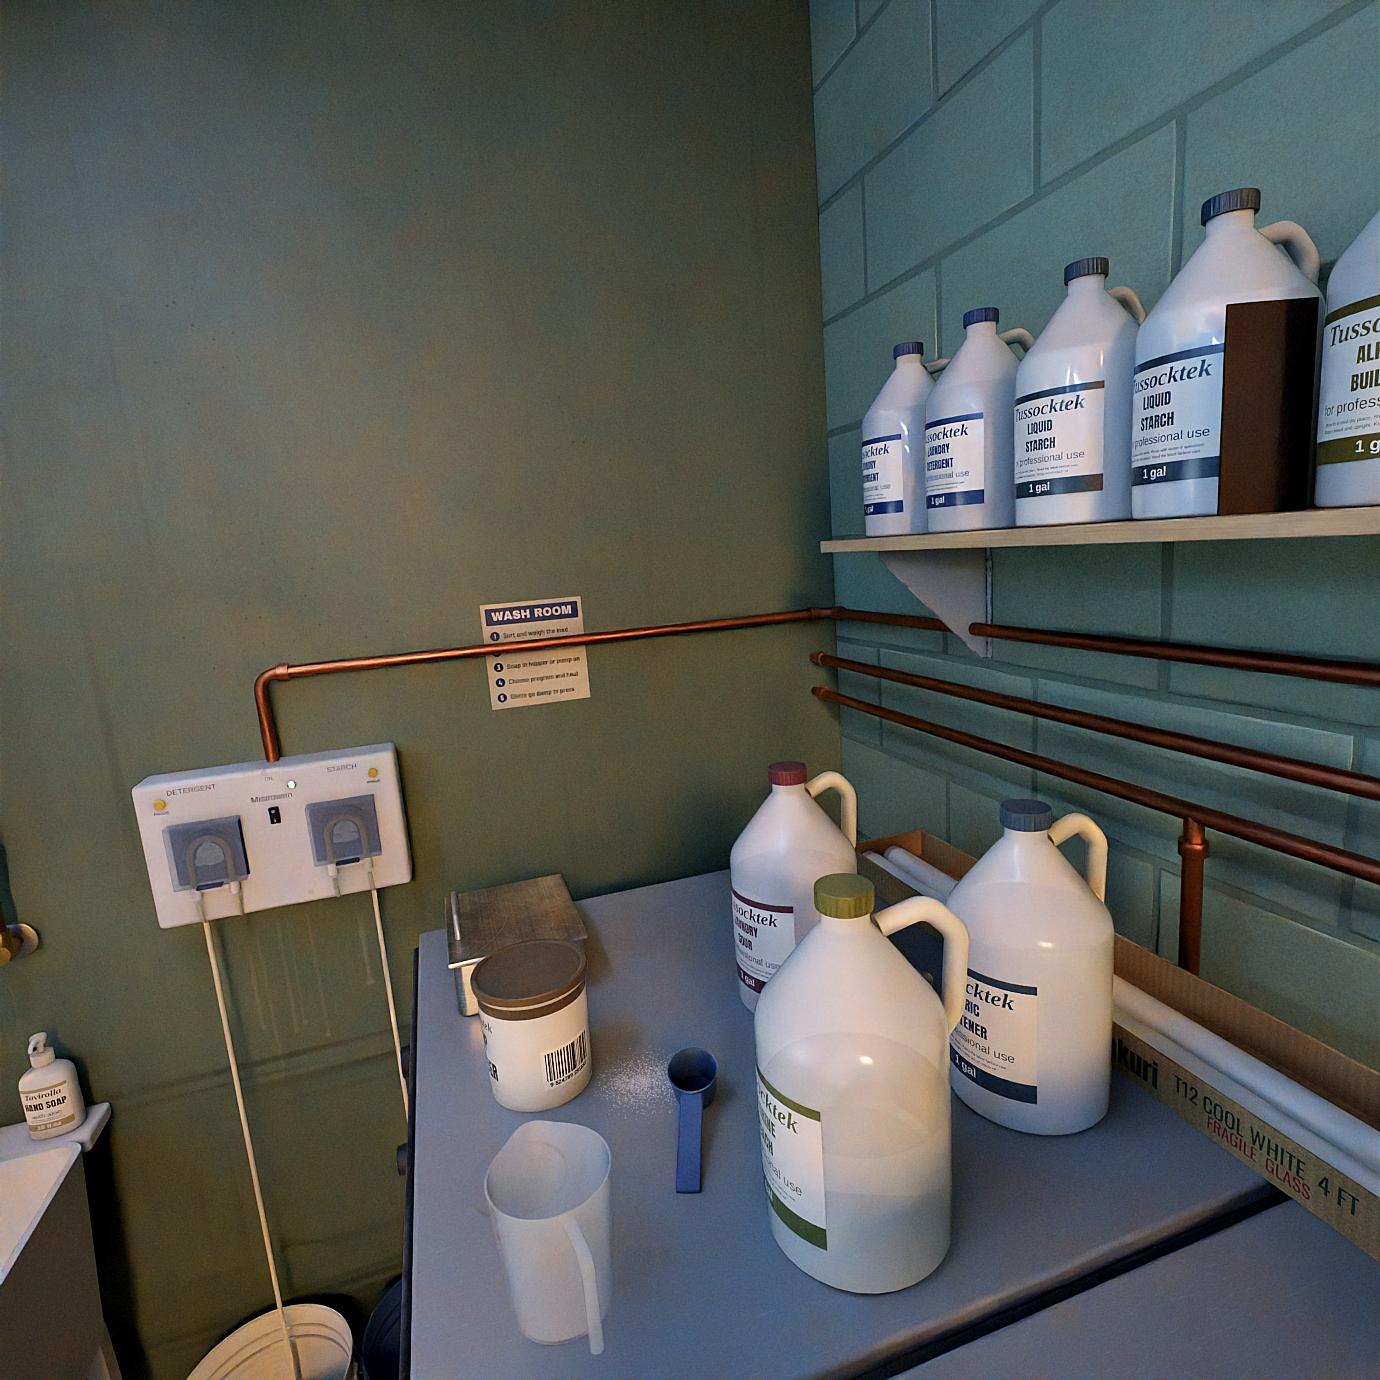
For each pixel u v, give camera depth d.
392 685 1.515
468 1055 0.893
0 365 1.258
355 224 1.385
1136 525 0.730
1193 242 0.891
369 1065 1.607
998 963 0.697
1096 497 0.864
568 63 1.455
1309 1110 0.671
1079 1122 0.707
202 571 1.388
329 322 1.394
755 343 1.643
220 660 1.416
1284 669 0.815
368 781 1.440
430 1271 0.624
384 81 1.367
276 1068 1.550
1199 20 0.855
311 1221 1.615
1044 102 1.063
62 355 1.282
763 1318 0.566
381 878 1.473
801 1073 0.559
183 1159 1.519
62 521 1.313
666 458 1.619
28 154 1.232
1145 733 0.953
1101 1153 0.688
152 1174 1.506
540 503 1.553
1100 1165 0.676
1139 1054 0.759
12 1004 1.392
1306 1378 0.500
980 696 1.236
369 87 1.362
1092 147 1.001
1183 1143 0.692
